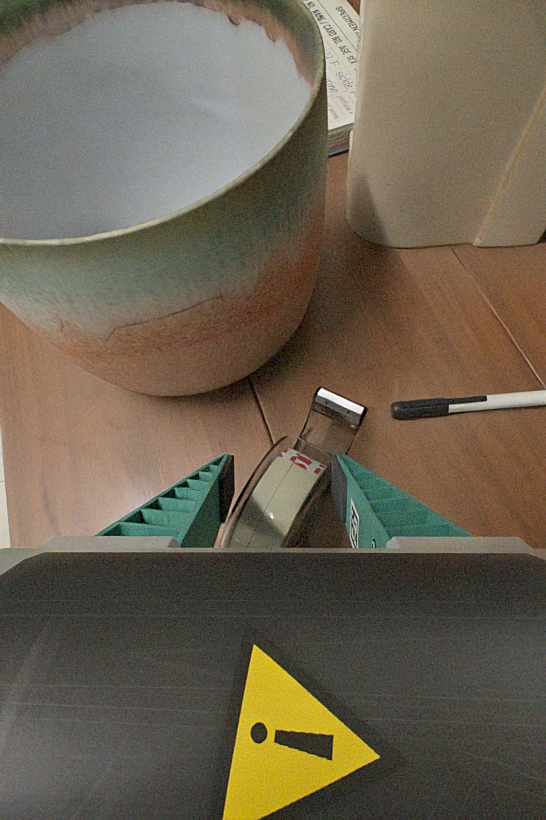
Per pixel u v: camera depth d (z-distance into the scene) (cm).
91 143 23.9
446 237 27.9
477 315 26.5
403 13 17.7
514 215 25.7
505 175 23.7
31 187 22.6
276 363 26.4
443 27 17.6
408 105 20.6
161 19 20.0
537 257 27.7
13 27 18.6
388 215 26.6
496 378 24.9
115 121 23.6
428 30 17.8
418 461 23.4
